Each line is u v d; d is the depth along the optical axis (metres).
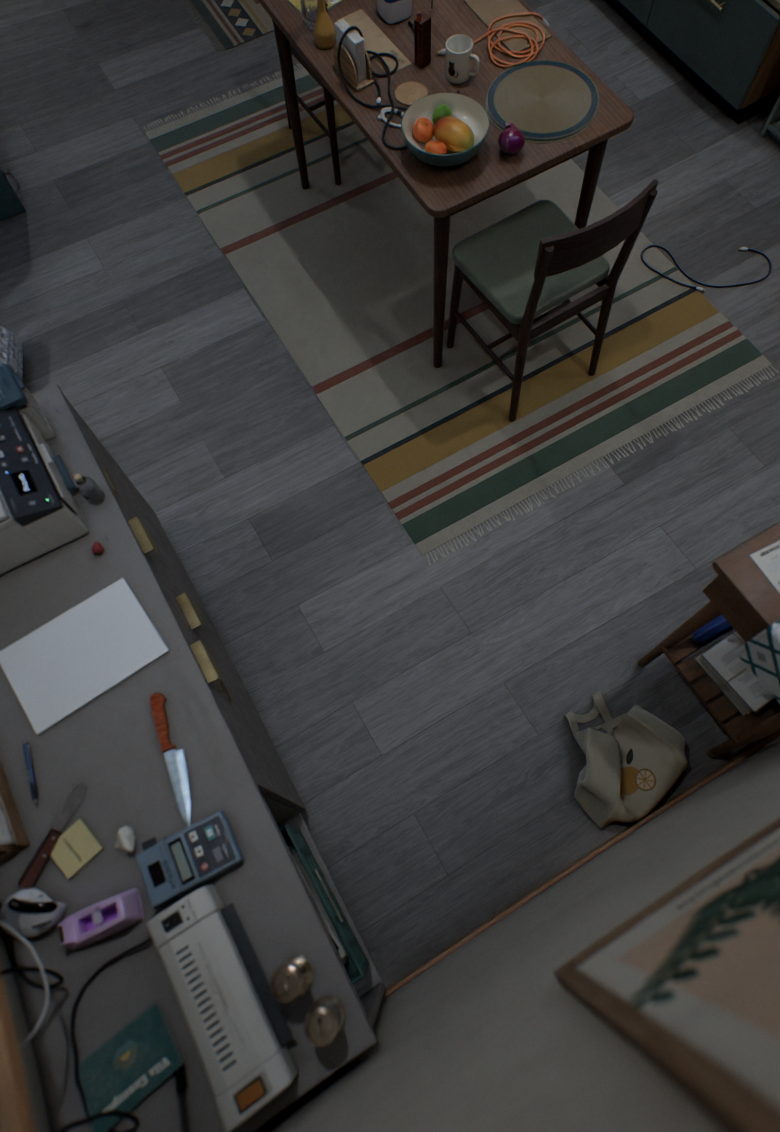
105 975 1.317
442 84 2.263
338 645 2.351
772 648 1.530
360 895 2.064
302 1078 1.249
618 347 2.778
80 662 1.536
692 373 2.721
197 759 1.458
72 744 1.478
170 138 3.290
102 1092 1.248
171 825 1.411
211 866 1.343
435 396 2.719
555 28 3.499
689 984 0.648
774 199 3.043
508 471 2.584
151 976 1.314
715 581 1.652
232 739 1.471
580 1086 0.627
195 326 2.883
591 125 2.174
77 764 1.462
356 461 2.623
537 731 2.226
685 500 2.521
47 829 1.416
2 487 1.522
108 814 1.423
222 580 2.454
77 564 1.634
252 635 2.374
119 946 1.334
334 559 2.473
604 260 2.344
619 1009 0.669
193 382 2.779
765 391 2.684
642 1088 0.558
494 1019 1.006
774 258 2.924
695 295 2.862
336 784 2.182
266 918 1.343
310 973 1.296
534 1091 0.678
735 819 1.325
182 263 3.012
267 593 2.430
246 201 3.132
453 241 3.012
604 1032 0.707
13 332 2.892
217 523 2.540
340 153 3.227
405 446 2.638
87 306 2.935
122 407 2.742
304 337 2.844
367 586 2.430
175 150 3.260
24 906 1.301
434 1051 1.046
